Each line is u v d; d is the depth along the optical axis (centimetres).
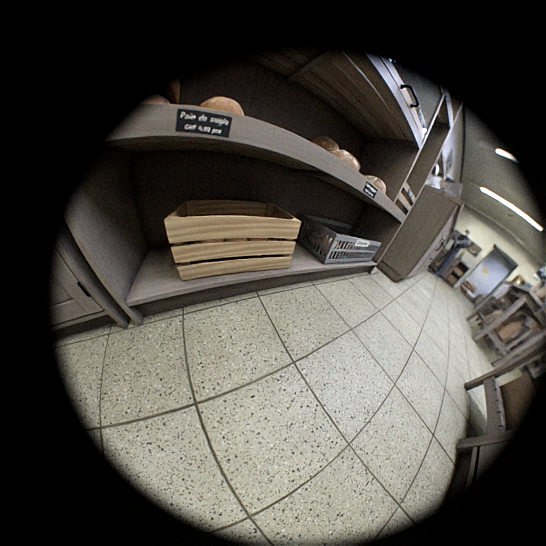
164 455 11.3
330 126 37.8
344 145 48.1
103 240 13.4
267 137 17.5
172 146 17.8
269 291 58.0
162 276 32.5
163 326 31.9
